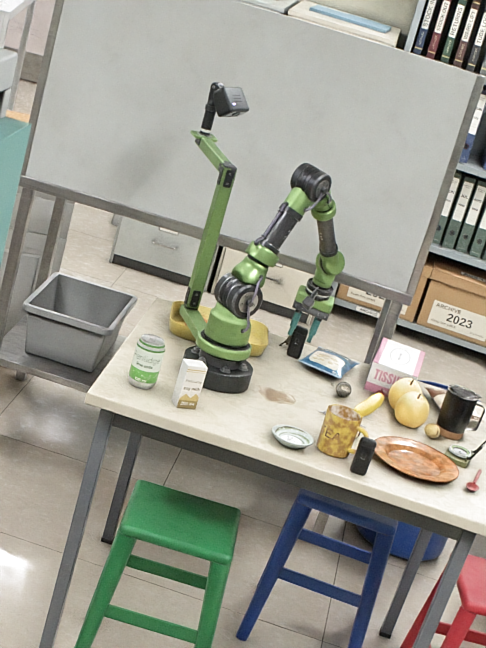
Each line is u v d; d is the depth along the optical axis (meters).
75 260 6.169
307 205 3.072
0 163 0.676
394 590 4.142
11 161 0.695
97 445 3.114
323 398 3.315
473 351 6.374
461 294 6.100
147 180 3.915
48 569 3.807
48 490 4.204
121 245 6.173
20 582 3.717
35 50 9.336
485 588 3.289
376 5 5.958
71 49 3.799
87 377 4.336
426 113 3.606
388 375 3.396
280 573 3.615
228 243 3.932
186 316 3.355
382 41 5.445
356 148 3.705
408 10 5.927
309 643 3.770
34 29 9.268
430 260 6.193
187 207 3.919
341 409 3.041
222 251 6.074
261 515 4.375
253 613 3.665
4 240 0.738
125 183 3.937
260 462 3.031
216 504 3.351
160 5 3.673
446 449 3.218
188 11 3.660
